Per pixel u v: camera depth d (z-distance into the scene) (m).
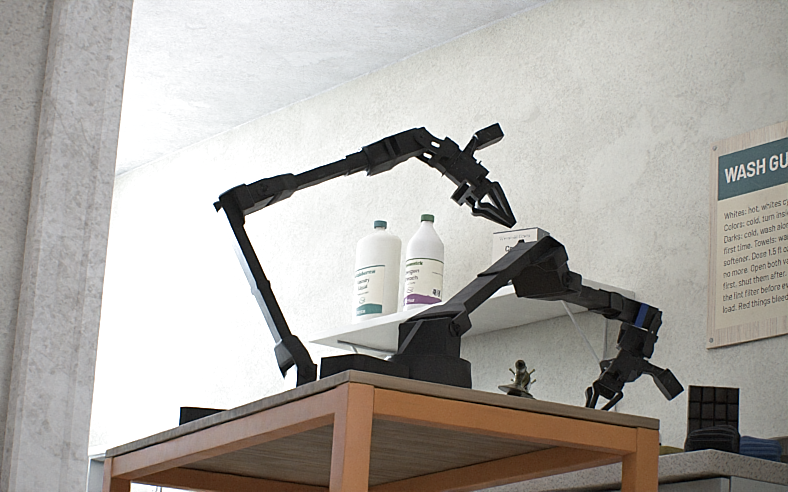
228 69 4.965
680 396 3.792
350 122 4.943
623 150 4.077
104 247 1.413
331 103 5.033
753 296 3.676
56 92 1.404
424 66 4.729
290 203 5.094
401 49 4.755
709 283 3.781
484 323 4.234
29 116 1.405
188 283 5.442
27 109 1.405
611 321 4.000
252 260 3.173
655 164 3.988
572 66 4.270
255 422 2.698
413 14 4.530
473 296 2.856
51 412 1.360
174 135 5.518
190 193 5.538
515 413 2.559
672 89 3.992
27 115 1.404
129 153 5.708
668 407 3.813
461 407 2.522
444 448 2.910
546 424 2.578
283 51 4.817
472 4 4.448
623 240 4.021
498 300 4.024
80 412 1.377
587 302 3.119
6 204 1.382
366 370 2.622
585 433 2.604
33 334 1.359
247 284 5.185
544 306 4.050
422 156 3.345
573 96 4.247
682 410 3.779
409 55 4.790
